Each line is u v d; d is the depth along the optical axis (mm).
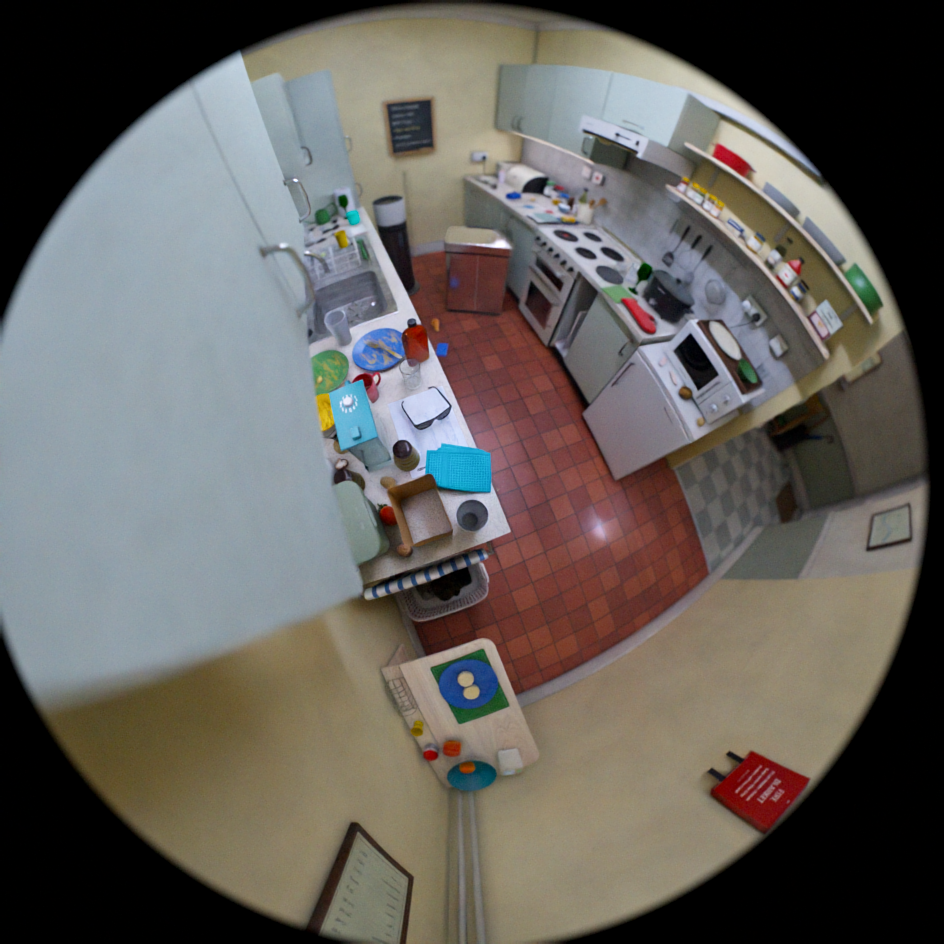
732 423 1138
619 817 329
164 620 59
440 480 885
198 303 116
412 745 744
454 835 462
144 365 73
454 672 867
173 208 64
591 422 1820
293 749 305
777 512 1700
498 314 2175
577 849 265
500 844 381
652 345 1124
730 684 591
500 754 750
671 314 1051
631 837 224
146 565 60
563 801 513
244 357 180
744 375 718
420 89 681
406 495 860
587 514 1758
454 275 1800
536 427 1919
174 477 89
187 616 71
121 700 88
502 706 832
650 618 1555
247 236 189
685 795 267
